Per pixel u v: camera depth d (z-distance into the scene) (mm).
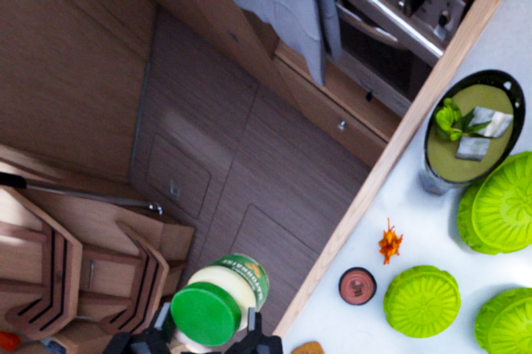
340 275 438
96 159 1213
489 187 285
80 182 1122
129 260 1200
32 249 1017
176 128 1230
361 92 724
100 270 1197
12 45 823
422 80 480
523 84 294
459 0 312
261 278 286
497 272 375
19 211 924
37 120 972
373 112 734
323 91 745
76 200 982
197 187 1318
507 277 374
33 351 1198
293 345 521
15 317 1113
